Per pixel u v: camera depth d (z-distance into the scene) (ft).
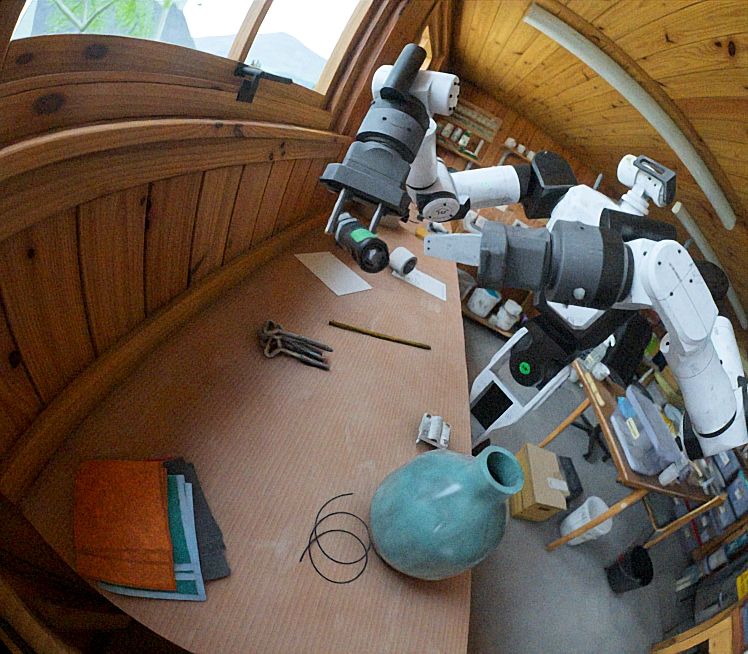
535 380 2.263
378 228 4.675
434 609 0.954
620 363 7.240
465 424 2.043
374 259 0.882
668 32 1.127
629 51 1.950
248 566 0.851
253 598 0.753
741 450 4.954
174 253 1.333
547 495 4.515
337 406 1.719
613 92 3.184
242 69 1.156
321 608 0.825
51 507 0.513
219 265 1.886
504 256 0.835
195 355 1.515
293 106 1.785
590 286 0.827
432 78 1.126
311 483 1.278
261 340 1.818
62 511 0.542
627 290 0.817
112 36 0.398
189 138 0.914
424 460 1.065
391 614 0.890
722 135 1.729
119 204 0.814
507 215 9.594
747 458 4.535
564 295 0.888
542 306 2.052
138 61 0.590
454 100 1.247
